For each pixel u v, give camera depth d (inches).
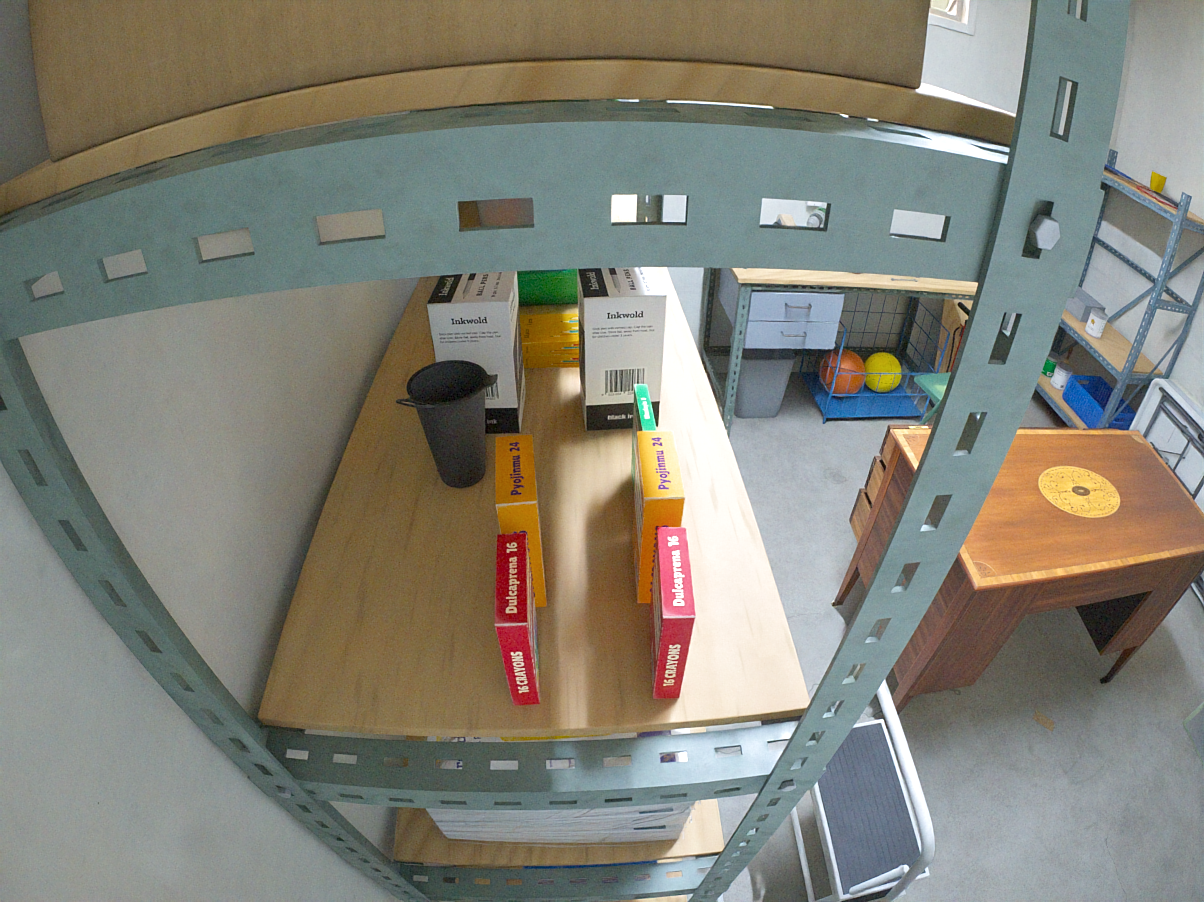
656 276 23.37
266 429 18.90
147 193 5.09
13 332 5.76
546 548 20.67
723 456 24.37
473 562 20.15
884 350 125.59
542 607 18.78
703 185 5.67
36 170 5.96
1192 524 50.51
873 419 116.62
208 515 15.03
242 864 13.44
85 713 8.90
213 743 13.64
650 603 17.98
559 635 17.99
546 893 24.21
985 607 49.95
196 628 13.83
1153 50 72.57
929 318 122.21
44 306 5.64
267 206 5.43
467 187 5.55
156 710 11.43
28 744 7.01
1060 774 58.24
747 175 5.62
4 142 6.45
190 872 10.92
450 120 5.59
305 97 6.11
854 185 5.68
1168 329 89.22
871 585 9.63
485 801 15.02
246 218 5.47
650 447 17.72
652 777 14.96
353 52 5.97
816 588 84.98
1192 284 80.49
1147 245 91.45
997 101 91.31
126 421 11.45
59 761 7.74
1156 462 59.33
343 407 26.46
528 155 5.40
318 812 15.70
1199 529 49.80
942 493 8.36
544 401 27.25
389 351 30.86
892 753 47.50
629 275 23.42
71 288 5.58
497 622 13.74
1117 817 51.37
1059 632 75.40
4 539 7.39
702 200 5.77
